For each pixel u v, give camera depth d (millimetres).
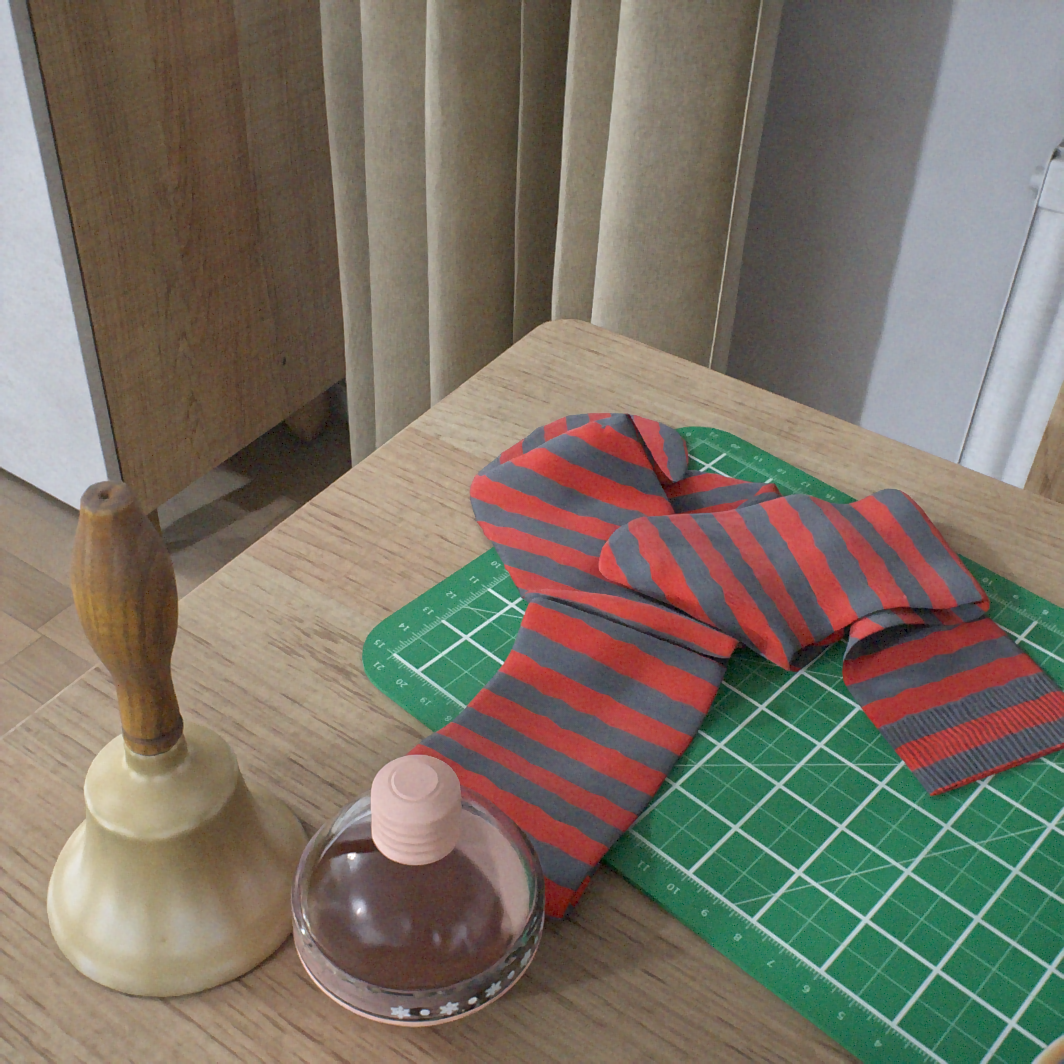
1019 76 1133
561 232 1181
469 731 479
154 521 1616
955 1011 407
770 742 485
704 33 1027
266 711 491
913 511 565
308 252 1567
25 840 445
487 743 474
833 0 1188
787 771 475
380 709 494
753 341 1428
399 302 1360
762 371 1442
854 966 418
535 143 1181
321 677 505
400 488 591
